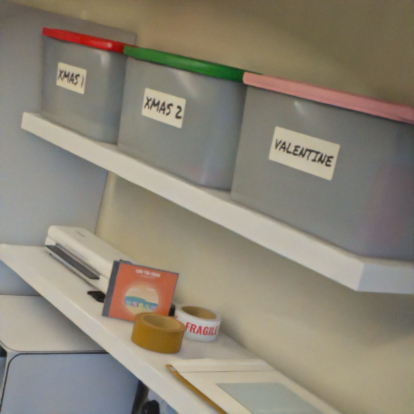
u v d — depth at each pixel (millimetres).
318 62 1517
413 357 1336
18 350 1768
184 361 1481
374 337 1405
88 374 1885
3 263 2127
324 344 1506
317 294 1520
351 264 1064
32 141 2025
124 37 2036
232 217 1271
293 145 1175
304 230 1190
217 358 1591
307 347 1543
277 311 1613
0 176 2021
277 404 1381
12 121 1977
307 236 1145
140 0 2037
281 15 1602
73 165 2112
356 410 1440
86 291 1821
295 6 1569
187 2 1868
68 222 2176
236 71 1296
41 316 2014
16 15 1875
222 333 1753
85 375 1882
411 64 1338
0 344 1788
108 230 2173
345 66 1460
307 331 1543
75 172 2124
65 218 2166
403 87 1352
